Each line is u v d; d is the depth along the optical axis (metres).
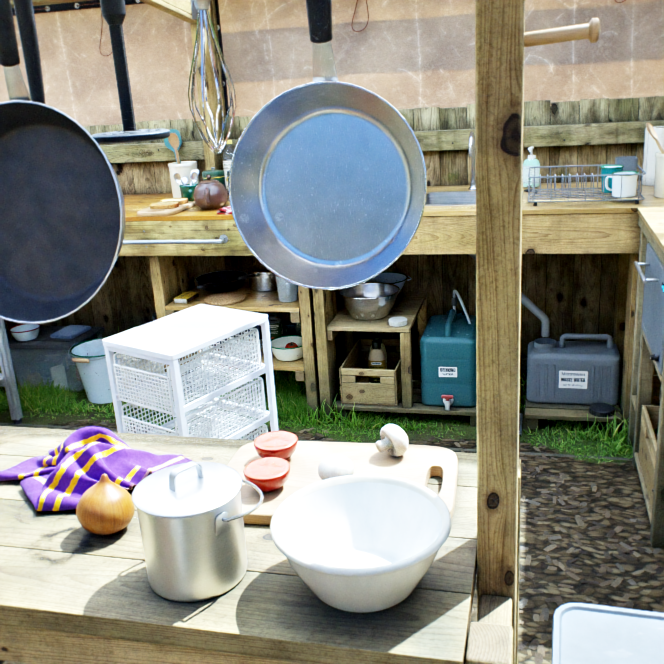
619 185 2.802
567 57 3.261
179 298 3.374
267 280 3.469
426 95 3.452
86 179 0.869
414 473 1.107
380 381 3.260
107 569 0.960
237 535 0.901
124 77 0.917
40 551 1.007
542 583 2.213
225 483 0.902
